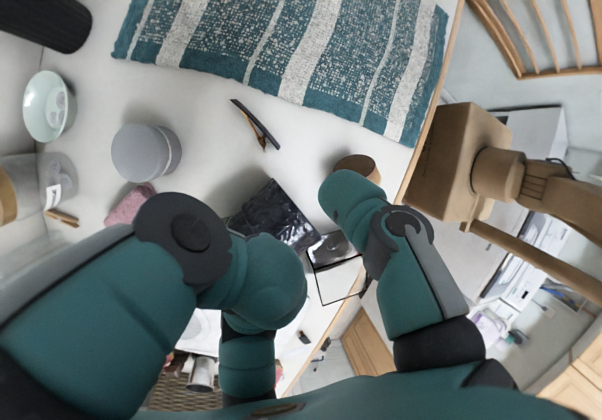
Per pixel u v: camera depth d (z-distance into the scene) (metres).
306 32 0.167
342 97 0.209
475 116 0.347
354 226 0.066
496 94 0.796
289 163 0.232
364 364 1.558
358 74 0.203
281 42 0.166
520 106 0.741
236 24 0.143
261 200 0.174
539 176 0.245
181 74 0.154
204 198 0.219
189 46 0.139
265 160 0.223
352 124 0.233
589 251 0.524
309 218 0.271
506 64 0.549
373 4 0.163
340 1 0.156
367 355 1.564
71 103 0.106
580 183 0.159
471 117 0.347
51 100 0.096
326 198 0.079
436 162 0.468
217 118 0.187
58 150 0.125
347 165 0.219
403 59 0.206
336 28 0.172
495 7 0.329
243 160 0.215
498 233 0.402
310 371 1.565
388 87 0.219
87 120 0.131
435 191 0.480
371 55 0.195
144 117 0.158
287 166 0.233
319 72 0.190
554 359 0.527
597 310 0.396
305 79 0.191
